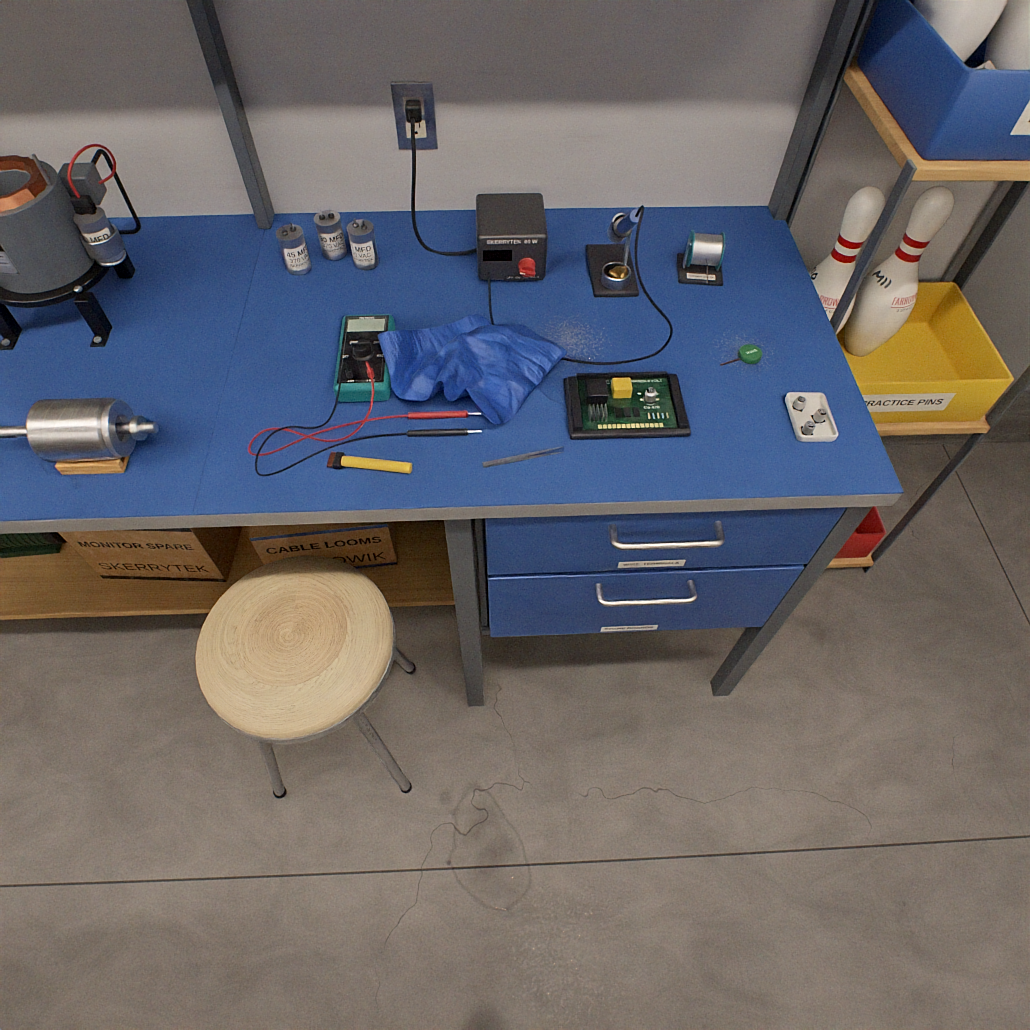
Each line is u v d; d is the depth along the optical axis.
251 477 1.003
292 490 0.991
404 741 1.688
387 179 1.310
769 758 1.675
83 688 1.749
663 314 1.063
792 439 1.054
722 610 1.322
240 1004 1.392
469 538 1.088
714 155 1.299
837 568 1.968
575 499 0.988
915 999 1.408
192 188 1.305
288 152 1.258
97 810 1.591
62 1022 1.369
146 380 1.106
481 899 1.503
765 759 1.674
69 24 1.072
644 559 1.147
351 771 1.648
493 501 0.984
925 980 1.427
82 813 1.587
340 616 1.266
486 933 1.468
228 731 1.695
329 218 1.226
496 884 1.519
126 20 1.072
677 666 1.802
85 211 1.059
